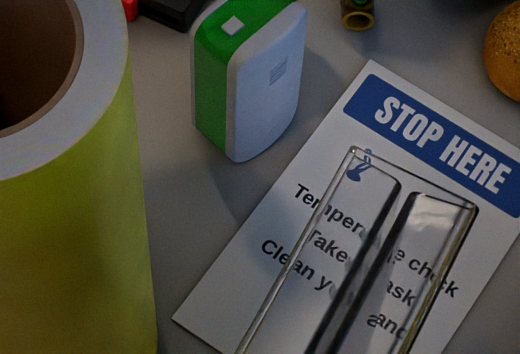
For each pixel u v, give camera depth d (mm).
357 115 816
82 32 477
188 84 825
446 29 851
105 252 546
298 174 796
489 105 826
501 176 800
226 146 782
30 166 451
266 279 763
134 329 650
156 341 734
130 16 837
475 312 760
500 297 765
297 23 709
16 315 555
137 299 629
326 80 830
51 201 477
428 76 834
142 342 680
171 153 802
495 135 813
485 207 790
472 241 779
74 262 530
